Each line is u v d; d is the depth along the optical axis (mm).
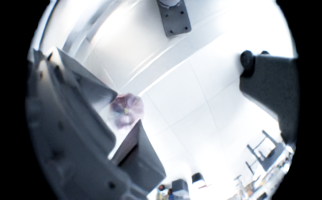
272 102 517
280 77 384
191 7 180
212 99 1177
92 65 226
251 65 792
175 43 212
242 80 997
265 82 594
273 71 462
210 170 1830
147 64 228
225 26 191
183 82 1102
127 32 202
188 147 1476
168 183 1986
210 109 1229
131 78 240
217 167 1807
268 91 564
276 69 421
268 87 559
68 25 132
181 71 1058
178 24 186
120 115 100
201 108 1221
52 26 117
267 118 1363
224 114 1264
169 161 1608
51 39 132
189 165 1680
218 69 1041
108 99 88
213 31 199
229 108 1230
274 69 445
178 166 1679
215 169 1836
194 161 1635
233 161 1794
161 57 225
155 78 243
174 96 1161
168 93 1148
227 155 1653
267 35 783
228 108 1230
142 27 199
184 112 1238
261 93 673
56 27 123
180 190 1614
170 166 1672
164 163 1631
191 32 201
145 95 1155
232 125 1348
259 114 1303
